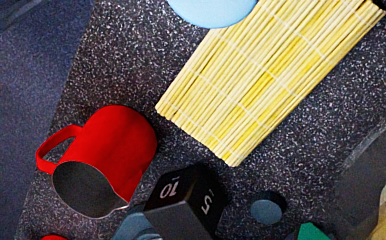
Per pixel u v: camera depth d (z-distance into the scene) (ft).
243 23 1.502
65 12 5.251
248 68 1.584
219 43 1.561
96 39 1.726
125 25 1.660
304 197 1.834
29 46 5.656
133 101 1.827
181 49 1.647
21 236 2.564
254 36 1.512
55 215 2.359
